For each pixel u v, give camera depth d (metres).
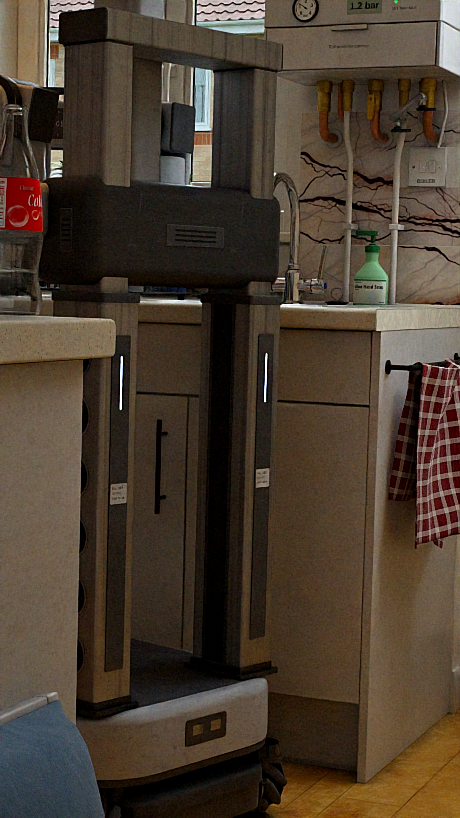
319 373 3.053
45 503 1.581
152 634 3.232
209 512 2.823
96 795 1.505
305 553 3.088
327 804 2.940
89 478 2.514
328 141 3.586
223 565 2.806
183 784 2.672
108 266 2.493
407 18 3.280
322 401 3.054
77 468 1.637
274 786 2.829
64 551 1.622
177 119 2.873
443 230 3.541
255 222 2.744
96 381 2.495
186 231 2.616
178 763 2.621
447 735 3.418
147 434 3.208
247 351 2.748
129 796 2.602
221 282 2.702
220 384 2.793
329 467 3.057
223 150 2.779
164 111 2.867
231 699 2.711
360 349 3.017
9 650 1.534
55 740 1.481
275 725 3.208
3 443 1.502
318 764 3.174
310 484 3.075
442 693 3.547
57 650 1.621
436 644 3.478
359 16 3.321
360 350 3.017
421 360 3.250
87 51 2.491
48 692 1.584
